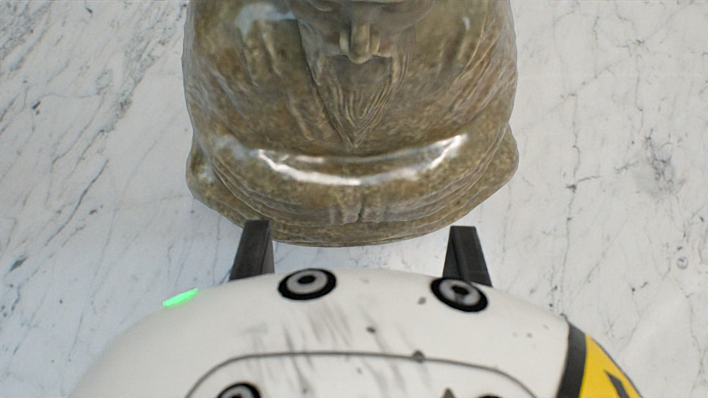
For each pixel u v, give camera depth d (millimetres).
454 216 233
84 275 244
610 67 272
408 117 174
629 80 271
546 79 270
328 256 248
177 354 52
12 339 237
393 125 176
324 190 191
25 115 259
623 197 258
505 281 248
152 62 267
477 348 51
